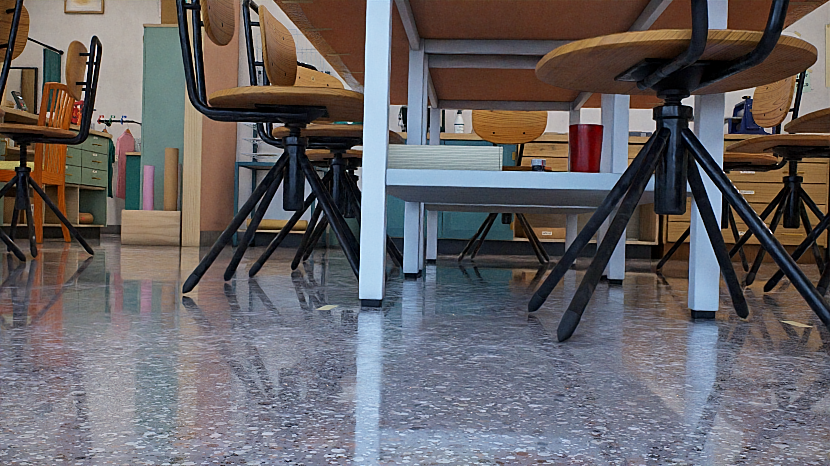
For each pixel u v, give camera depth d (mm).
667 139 1259
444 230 5107
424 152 1618
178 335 1079
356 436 584
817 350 1101
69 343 984
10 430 575
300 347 1002
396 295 1811
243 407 666
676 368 920
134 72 8858
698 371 904
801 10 2061
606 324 1347
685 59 1100
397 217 5128
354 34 2448
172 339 1041
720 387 812
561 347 1063
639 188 1211
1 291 1649
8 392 699
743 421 665
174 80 5410
